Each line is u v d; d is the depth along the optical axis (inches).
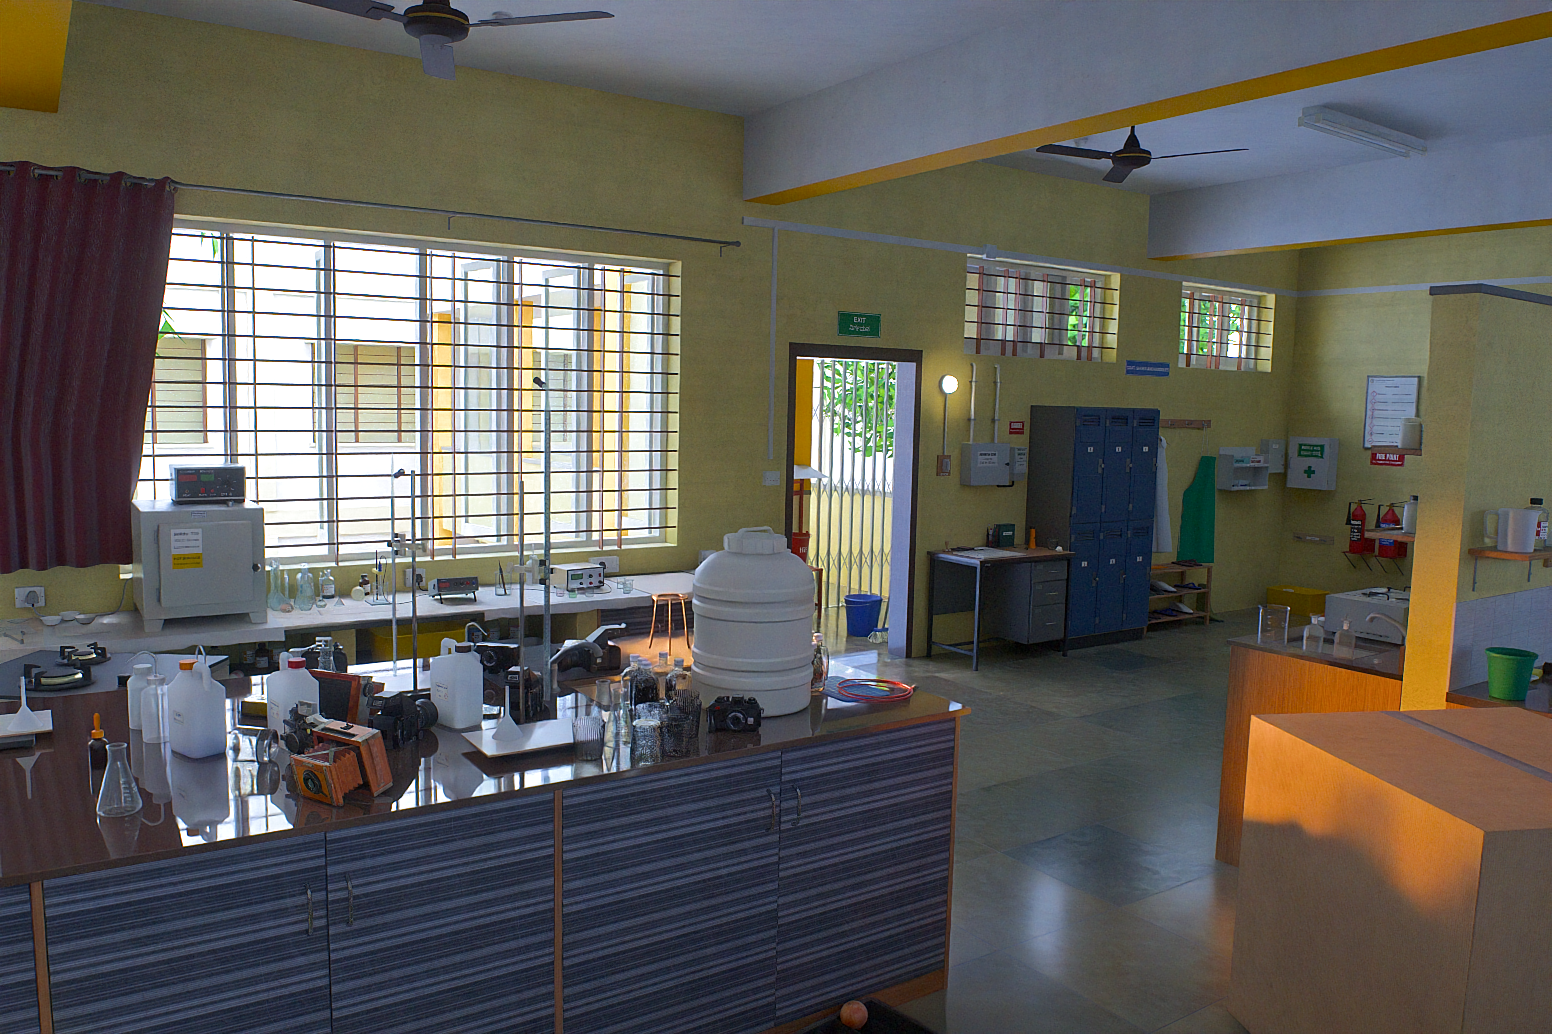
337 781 94.59
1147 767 222.30
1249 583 403.59
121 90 196.47
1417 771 108.31
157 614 188.18
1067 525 321.86
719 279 268.91
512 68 231.28
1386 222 291.31
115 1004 84.96
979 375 319.14
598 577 241.31
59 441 194.89
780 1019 122.03
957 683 286.88
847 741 123.39
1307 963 116.41
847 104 235.54
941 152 212.65
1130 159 232.07
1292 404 406.34
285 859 91.22
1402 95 231.81
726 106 258.90
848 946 126.49
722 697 120.41
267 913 90.80
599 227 246.00
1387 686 153.26
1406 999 101.37
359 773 97.10
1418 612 149.40
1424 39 138.60
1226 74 162.09
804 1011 123.83
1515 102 232.88
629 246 254.98
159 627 188.54
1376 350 379.74
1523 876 93.60
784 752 118.72
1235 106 245.87
